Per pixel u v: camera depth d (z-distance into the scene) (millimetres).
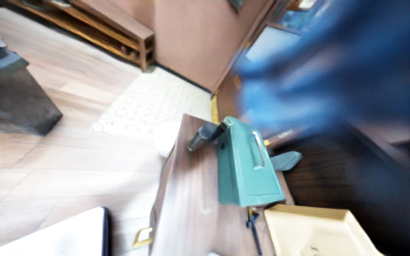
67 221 398
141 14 1077
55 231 374
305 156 423
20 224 420
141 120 953
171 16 1104
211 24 1178
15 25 787
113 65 1104
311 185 383
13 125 459
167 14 1090
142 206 653
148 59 1341
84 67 916
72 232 392
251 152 271
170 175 200
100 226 434
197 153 263
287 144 485
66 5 835
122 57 1240
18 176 473
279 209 279
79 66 896
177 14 1094
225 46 1372
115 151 724
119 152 734
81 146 642
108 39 1125
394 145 304
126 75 1131
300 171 424
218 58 1493
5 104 399
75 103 741
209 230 187
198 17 1124
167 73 1595
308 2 632
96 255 394
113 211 576
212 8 1074
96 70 965
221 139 305
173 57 1444
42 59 769
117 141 762
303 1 667
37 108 512
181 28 1191
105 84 942
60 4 806
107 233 489
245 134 306
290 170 458
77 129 673
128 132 837
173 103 1315
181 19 1128
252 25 1209
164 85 1403
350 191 304
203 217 193
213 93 1852
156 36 1237
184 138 265
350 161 319
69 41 967
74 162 591
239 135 283
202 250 166
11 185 453
